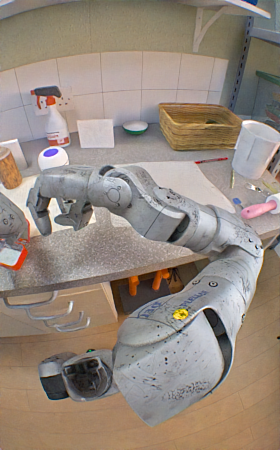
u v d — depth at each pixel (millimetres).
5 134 650
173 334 112
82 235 429
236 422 663
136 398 89
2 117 596
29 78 531
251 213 442
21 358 888
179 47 580
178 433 657
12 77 505
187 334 113
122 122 769
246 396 772
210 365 112
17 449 412
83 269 377
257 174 566
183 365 104
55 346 970
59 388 349
